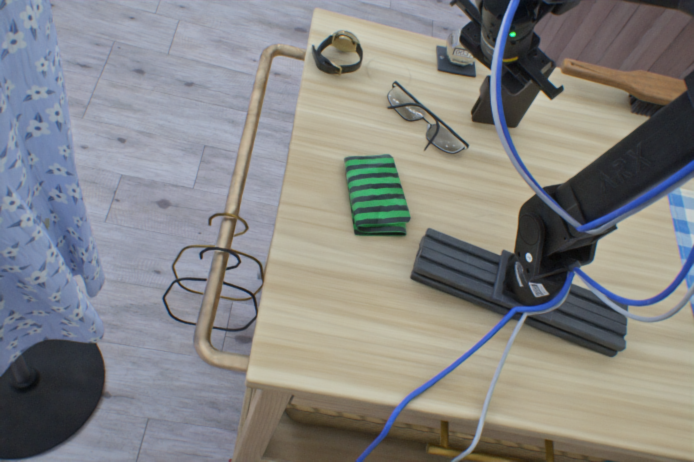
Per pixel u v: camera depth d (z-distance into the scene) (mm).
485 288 788
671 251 927
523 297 769
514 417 746
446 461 1096
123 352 1540
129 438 1451
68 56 1942
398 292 794
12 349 986
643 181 579
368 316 769
